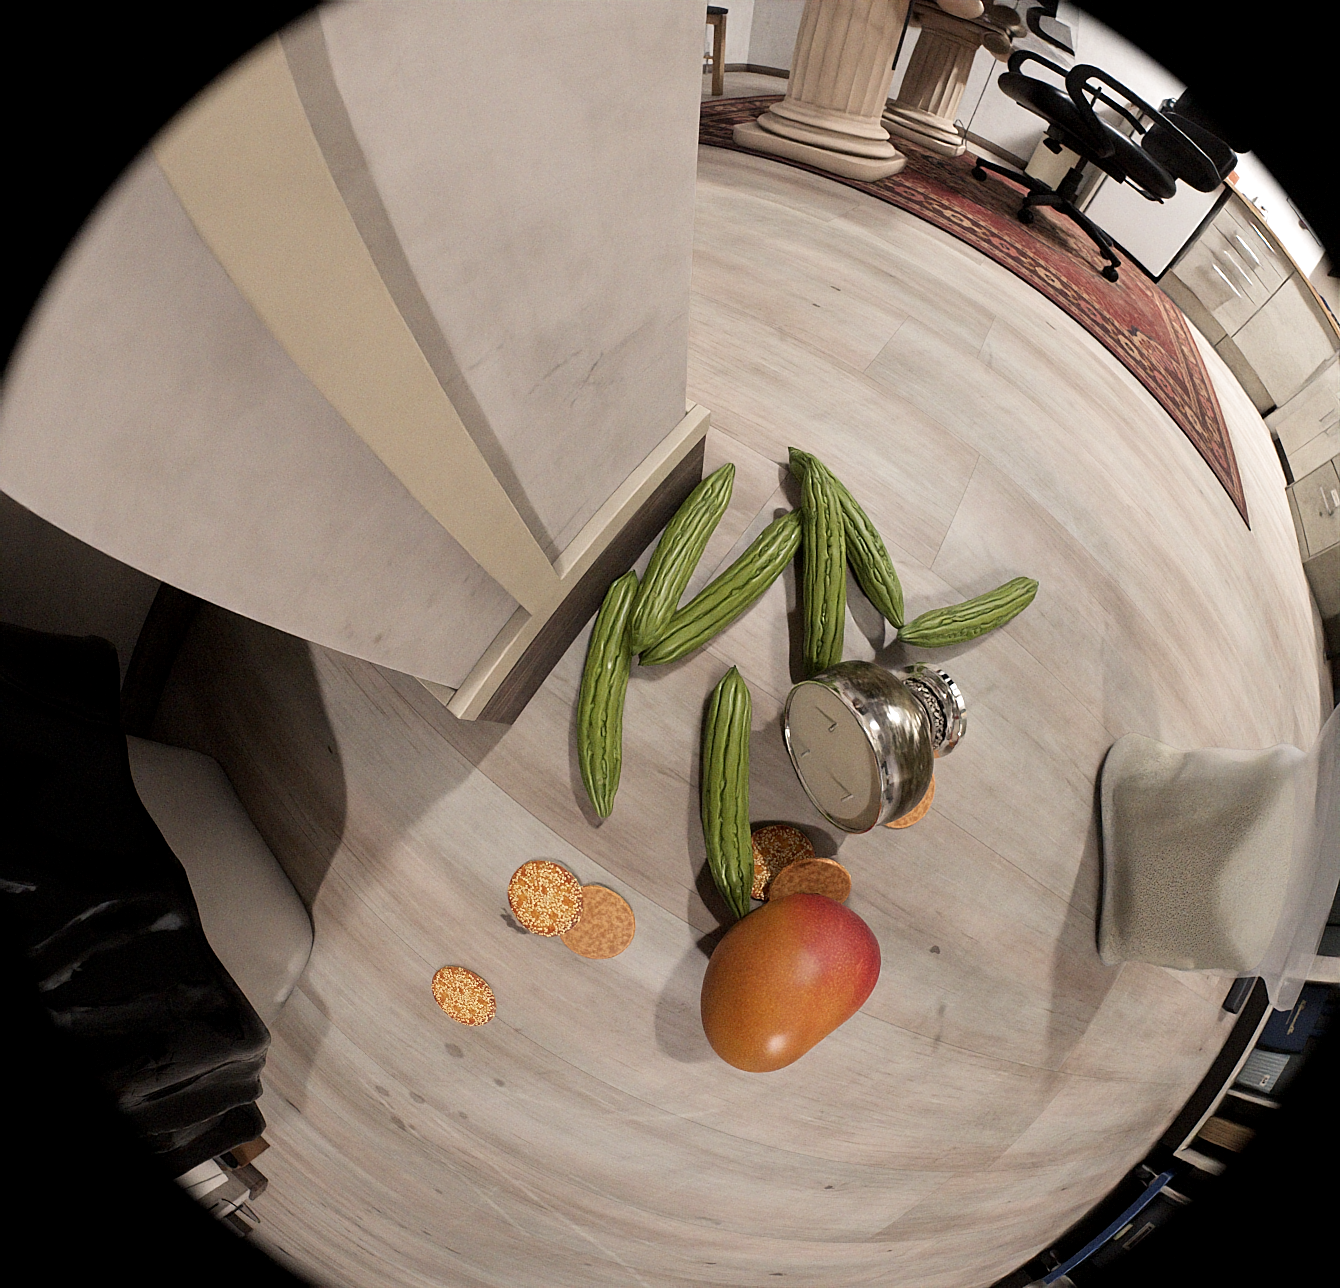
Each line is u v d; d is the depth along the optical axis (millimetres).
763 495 405
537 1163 243
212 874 201
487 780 340
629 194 114
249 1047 103
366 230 58
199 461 57
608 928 314
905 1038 297
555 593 278
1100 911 324
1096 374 515
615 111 75
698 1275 177
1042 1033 289
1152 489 461
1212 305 628
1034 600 398
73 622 152
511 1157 243
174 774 226
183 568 66
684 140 104
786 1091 284
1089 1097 246
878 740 246
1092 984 301
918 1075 285
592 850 333
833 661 346
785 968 229
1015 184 846
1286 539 537
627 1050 292
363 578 140
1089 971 306
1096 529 427
